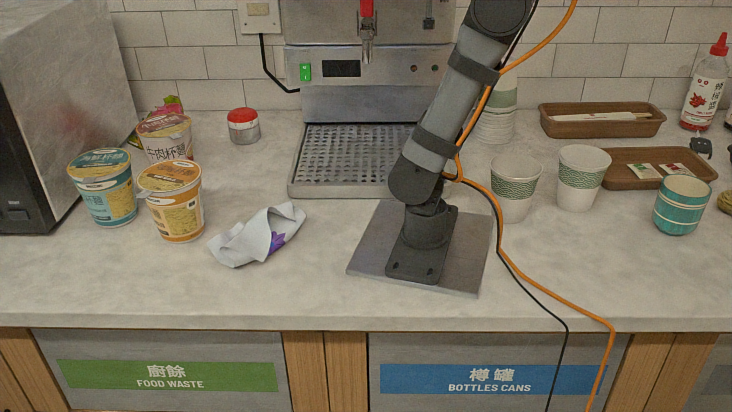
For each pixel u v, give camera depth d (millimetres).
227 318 734
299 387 859
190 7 1134
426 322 728
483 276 783
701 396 854
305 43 898
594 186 873
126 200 880
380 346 807
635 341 782
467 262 793
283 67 1202
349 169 981
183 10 1138
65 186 906
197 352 825
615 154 1030
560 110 1162
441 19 870
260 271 800
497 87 1046
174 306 744
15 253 844
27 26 808
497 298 746
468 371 832
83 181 813
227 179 1013
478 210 918
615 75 1191
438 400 874
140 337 810
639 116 1130
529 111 1232
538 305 734
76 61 937
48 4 910
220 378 857
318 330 791
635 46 1154
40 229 857
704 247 827
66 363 848
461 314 723
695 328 723
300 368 833
